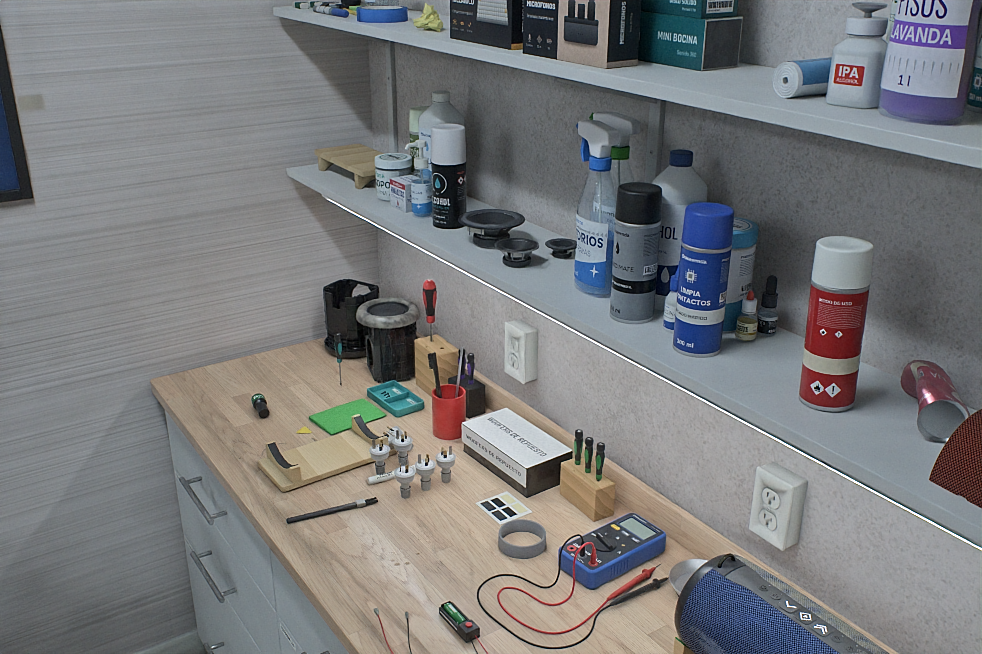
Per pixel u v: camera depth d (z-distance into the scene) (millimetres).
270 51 2178
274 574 1811
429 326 2360
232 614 2177
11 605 2275
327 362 2343
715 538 1590
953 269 1172
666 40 1319
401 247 2392
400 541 1678
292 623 1781
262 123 2223
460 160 1791
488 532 1703
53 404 2171
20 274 2040
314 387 2220
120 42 1997
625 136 1505
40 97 1948
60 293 2099
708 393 1231
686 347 1309
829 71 1095
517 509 1766
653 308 1423
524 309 1988
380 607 1519
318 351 2402
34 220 2020
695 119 1473
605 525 1661
